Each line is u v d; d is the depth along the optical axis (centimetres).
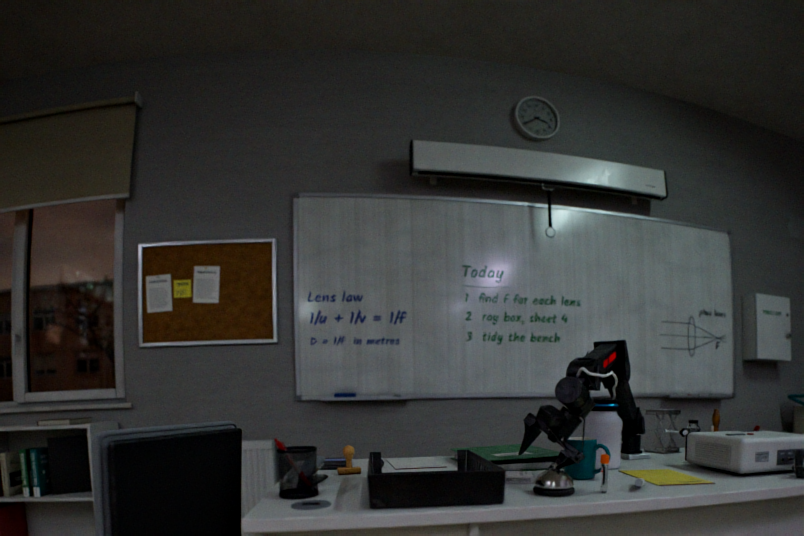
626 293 276.2
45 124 219.2
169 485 101.4
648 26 204.3
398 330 260.7
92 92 224.3
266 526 75.5
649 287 277.9
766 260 290.2
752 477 101.1
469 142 256.7
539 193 264.9
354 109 246.4
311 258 250.7
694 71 236.5
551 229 266.3
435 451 271.7
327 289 253.5
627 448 140.2
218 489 116.7
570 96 261.3
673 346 283.9
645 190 255.9
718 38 200.8
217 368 251.4
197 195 240.4
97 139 225.0
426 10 209.4
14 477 221.7
